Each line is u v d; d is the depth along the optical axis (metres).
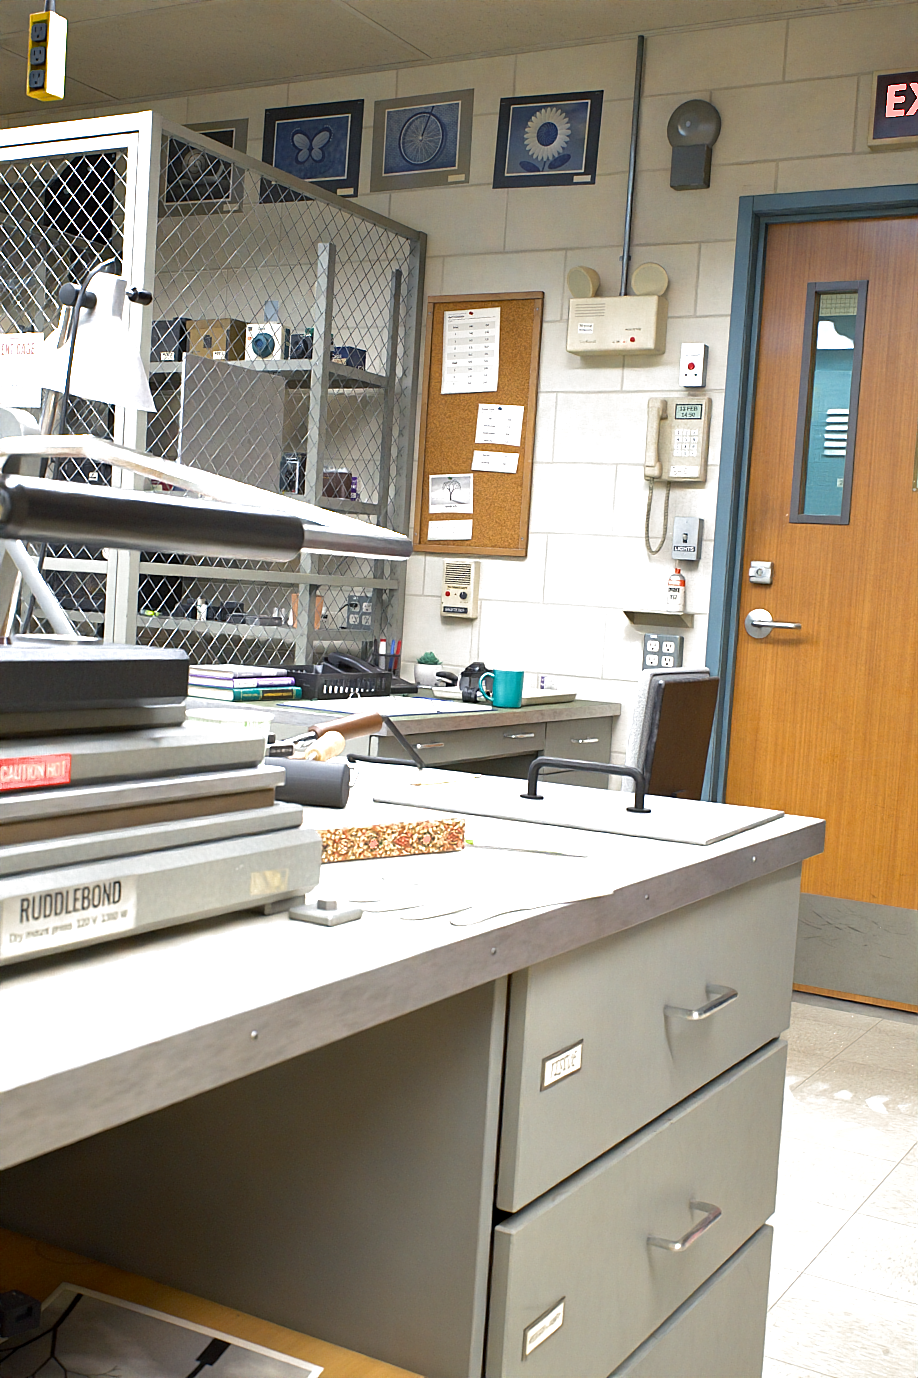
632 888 1.328
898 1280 2.471
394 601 4.759
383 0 4.217
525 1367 1.264
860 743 4.181
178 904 0.994
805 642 4.249
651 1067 1.449
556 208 4.504
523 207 4.556
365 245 4.828
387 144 4.778
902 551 4.114
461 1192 1.219
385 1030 1.250
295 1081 1.295
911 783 4.116
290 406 4.982
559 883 1.281
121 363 1.798
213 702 3.590
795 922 1.804
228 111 5.076
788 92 4.160
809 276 4.220
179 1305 1.332
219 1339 1.246
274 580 4.207
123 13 4.441
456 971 1.070
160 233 5.227
